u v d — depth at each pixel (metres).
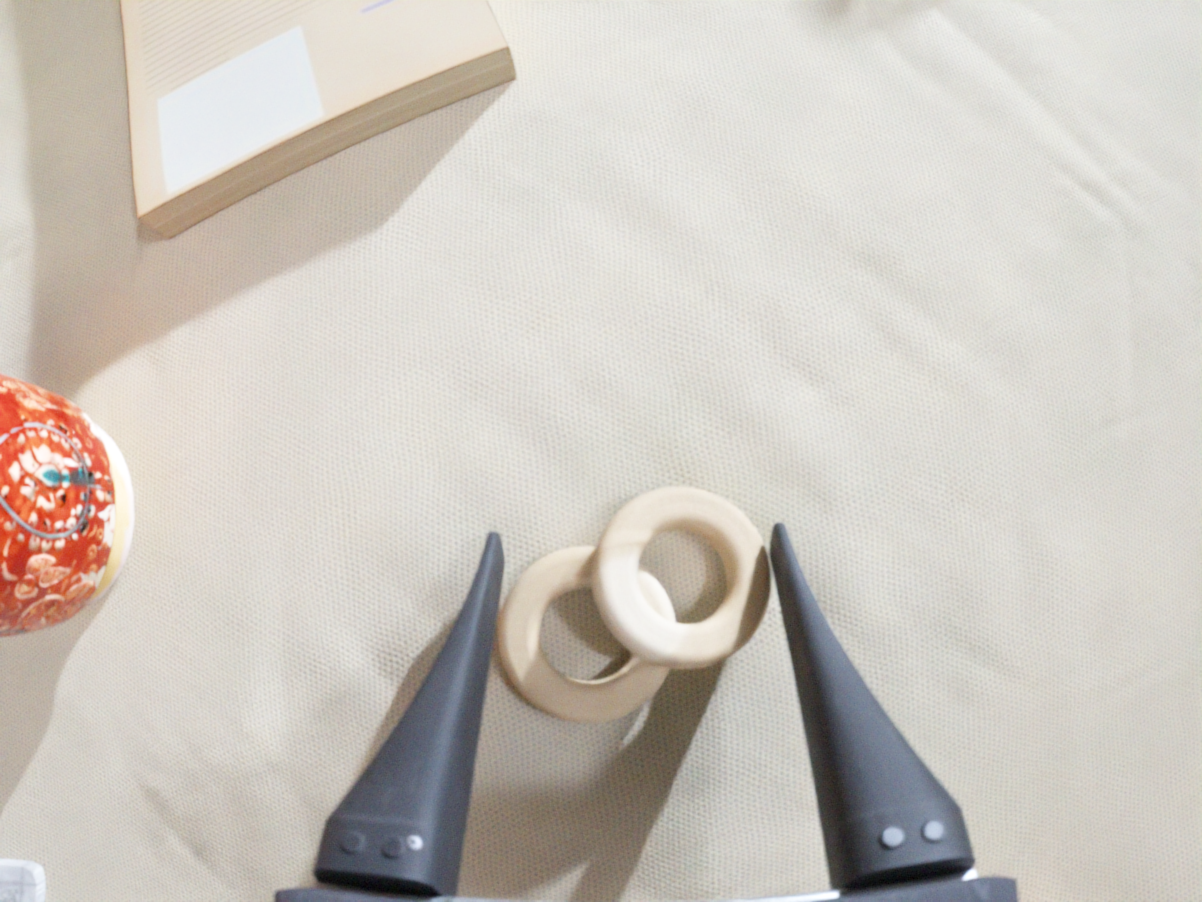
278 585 0.212
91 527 0.185
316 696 0.207
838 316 0.216
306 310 0.224
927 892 0.099
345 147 0.231
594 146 0.228
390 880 0.116
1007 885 0.098
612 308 0.220
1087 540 0.203
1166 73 0.226
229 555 0.214
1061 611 0.200
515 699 0.205
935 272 0.217
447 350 0.220
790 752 0.199
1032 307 0.214
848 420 0.212
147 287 0.229
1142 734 0.192
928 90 0.227
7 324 0.231
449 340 0.220
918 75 0.228
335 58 0.217
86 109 0.244
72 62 0.249
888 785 0.124
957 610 0.202
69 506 0.174
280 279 0.226
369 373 0.220
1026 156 0.222
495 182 0.227
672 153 0.226
